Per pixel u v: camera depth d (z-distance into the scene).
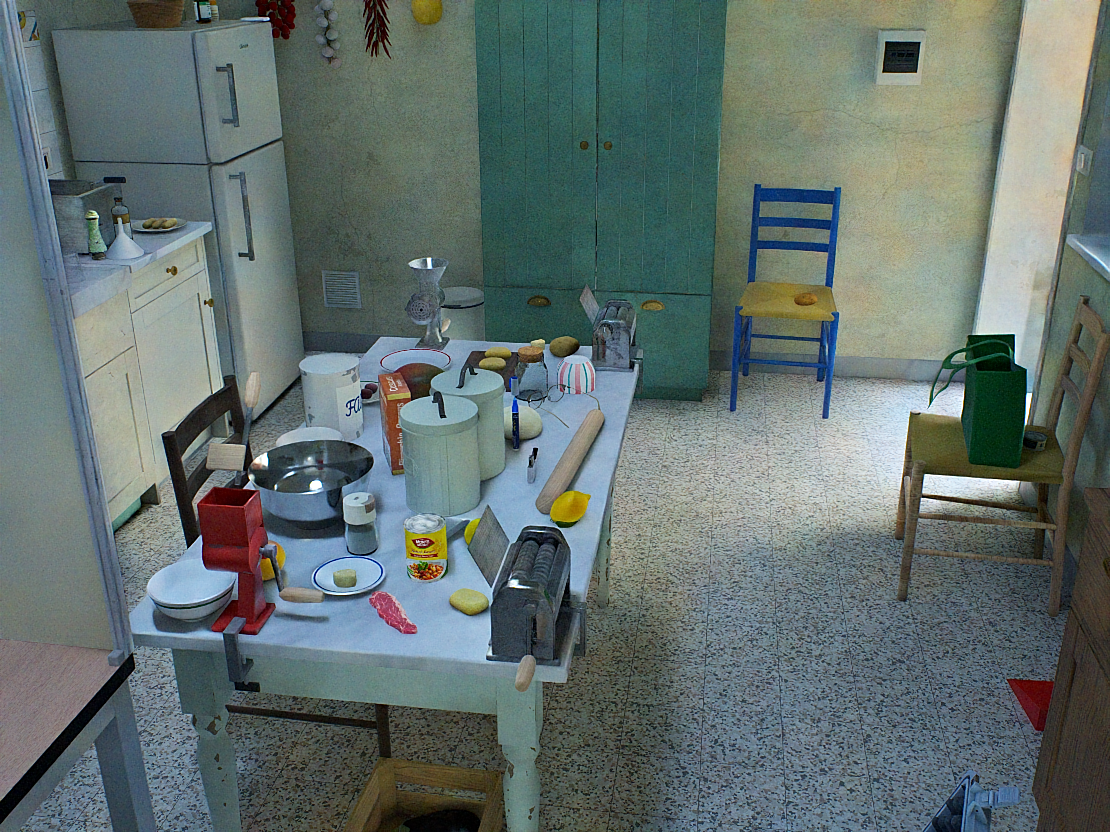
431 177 4.996
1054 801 2.285
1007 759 2.696
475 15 4.252
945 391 4.897
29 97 1.420
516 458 2.438
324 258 5.224
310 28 4.818
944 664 3.050
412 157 4.973
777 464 4.220
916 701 2.902
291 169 5.078
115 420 3.603
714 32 4.149
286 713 2.589
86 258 3.656
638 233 4.488
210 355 4.268
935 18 4.439
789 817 2.520
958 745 2.743
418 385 2.667
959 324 4.903
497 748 2.739
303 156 5.046
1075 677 2.203
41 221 1.465
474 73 4.790
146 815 1.848
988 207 4.692
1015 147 4.489
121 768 1.777
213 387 4.309
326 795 2.590
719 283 4.991
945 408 4.719
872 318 4.950
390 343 3.140
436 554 1.949
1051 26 4.298
